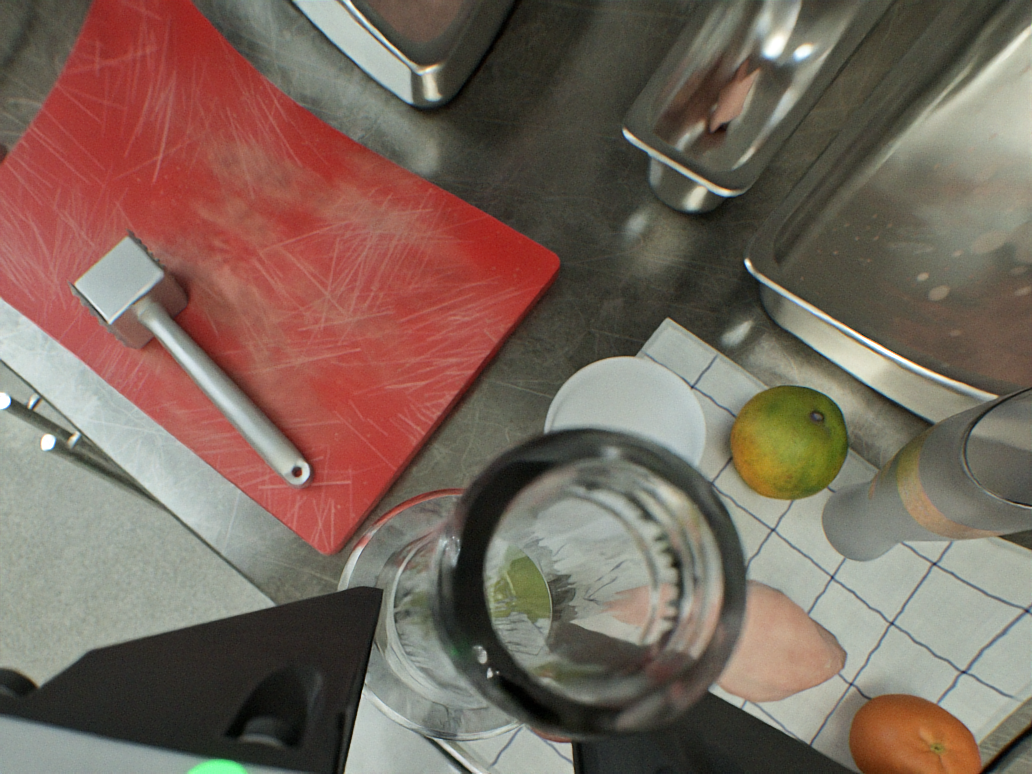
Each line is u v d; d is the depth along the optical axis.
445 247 0.454
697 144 0.463
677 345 0.441
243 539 0.451
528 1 0.495
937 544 0.404
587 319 0.451
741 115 0.463
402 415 0.438
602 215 0.463
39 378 0.489
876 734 0.354
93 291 0.420
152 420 0.472
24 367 0.492
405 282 0.453
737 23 0.437
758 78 0.464
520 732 0.413
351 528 0.430
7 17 0.528
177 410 0.455
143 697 0.059
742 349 0.437
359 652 0.081
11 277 0.488
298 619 0.089
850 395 0.425
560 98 0.482
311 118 0.484
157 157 0.492
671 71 0.403
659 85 0.402
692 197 0.426
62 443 0.607
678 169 0.395
